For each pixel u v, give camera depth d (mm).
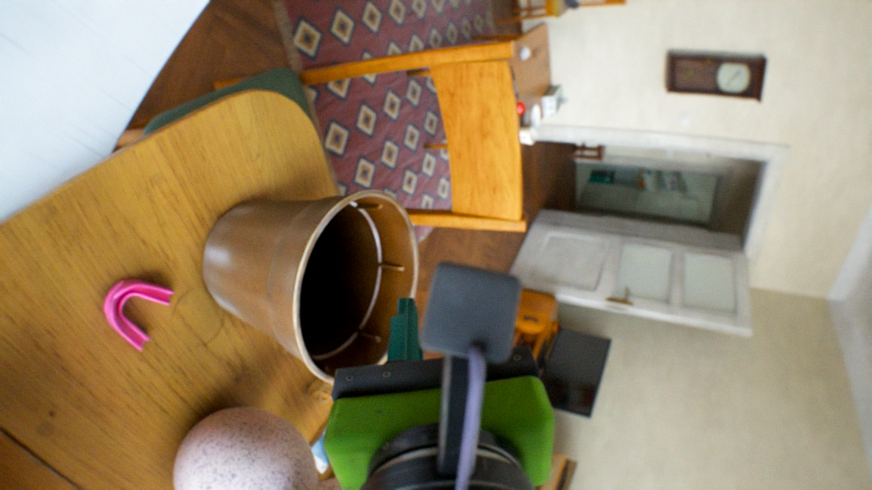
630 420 2557
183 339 347
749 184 4515
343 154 1569
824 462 1864
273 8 1159
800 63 2129
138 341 304
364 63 719
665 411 2536
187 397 354
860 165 2211
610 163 5409
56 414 244
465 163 802
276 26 1187
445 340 101
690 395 2577
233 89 652
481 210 826
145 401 314
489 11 2539
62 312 248
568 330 3090
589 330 3312
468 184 820
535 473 158
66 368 252
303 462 338
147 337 307
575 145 5534
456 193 842
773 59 2221
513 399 158
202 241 355
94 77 290
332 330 394
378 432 151
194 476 288
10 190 245
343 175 1589
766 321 2887
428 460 125
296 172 447
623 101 2997
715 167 4635
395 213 366
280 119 414
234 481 287
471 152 783
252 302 308
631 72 2832
